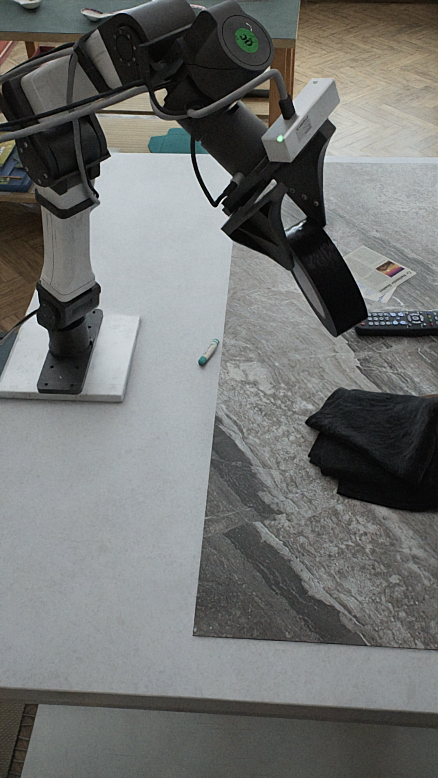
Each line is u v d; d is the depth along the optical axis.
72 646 0.896
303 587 0.944
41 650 0.893
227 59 0.657
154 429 1.141
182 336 1.295
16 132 0.713
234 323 1.314
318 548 0.984
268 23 2.267
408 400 1.111
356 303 0.792
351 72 3.885
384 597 0.933
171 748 1.302
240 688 0.857
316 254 0.778
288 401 1.176
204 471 1.082
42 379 1.184
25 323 1.299
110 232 1.529
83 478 1.076
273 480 1.066
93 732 1.324
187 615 0.922
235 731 1.320
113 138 2.980
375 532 1.001
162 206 1.596
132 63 0.724
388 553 0.977
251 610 0.923
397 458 1.043
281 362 1.241
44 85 0.861
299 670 0.871
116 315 1.311
